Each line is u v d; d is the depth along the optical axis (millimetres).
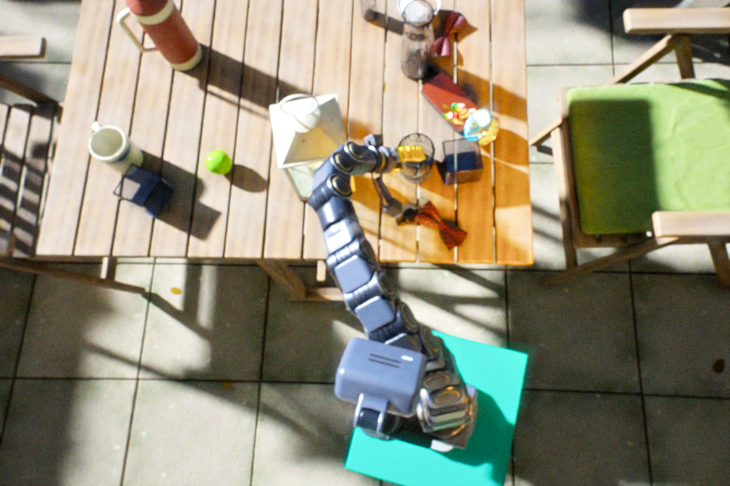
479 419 1378
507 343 2002
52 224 1421
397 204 1054
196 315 2079
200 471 1940
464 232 1341
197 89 1500
